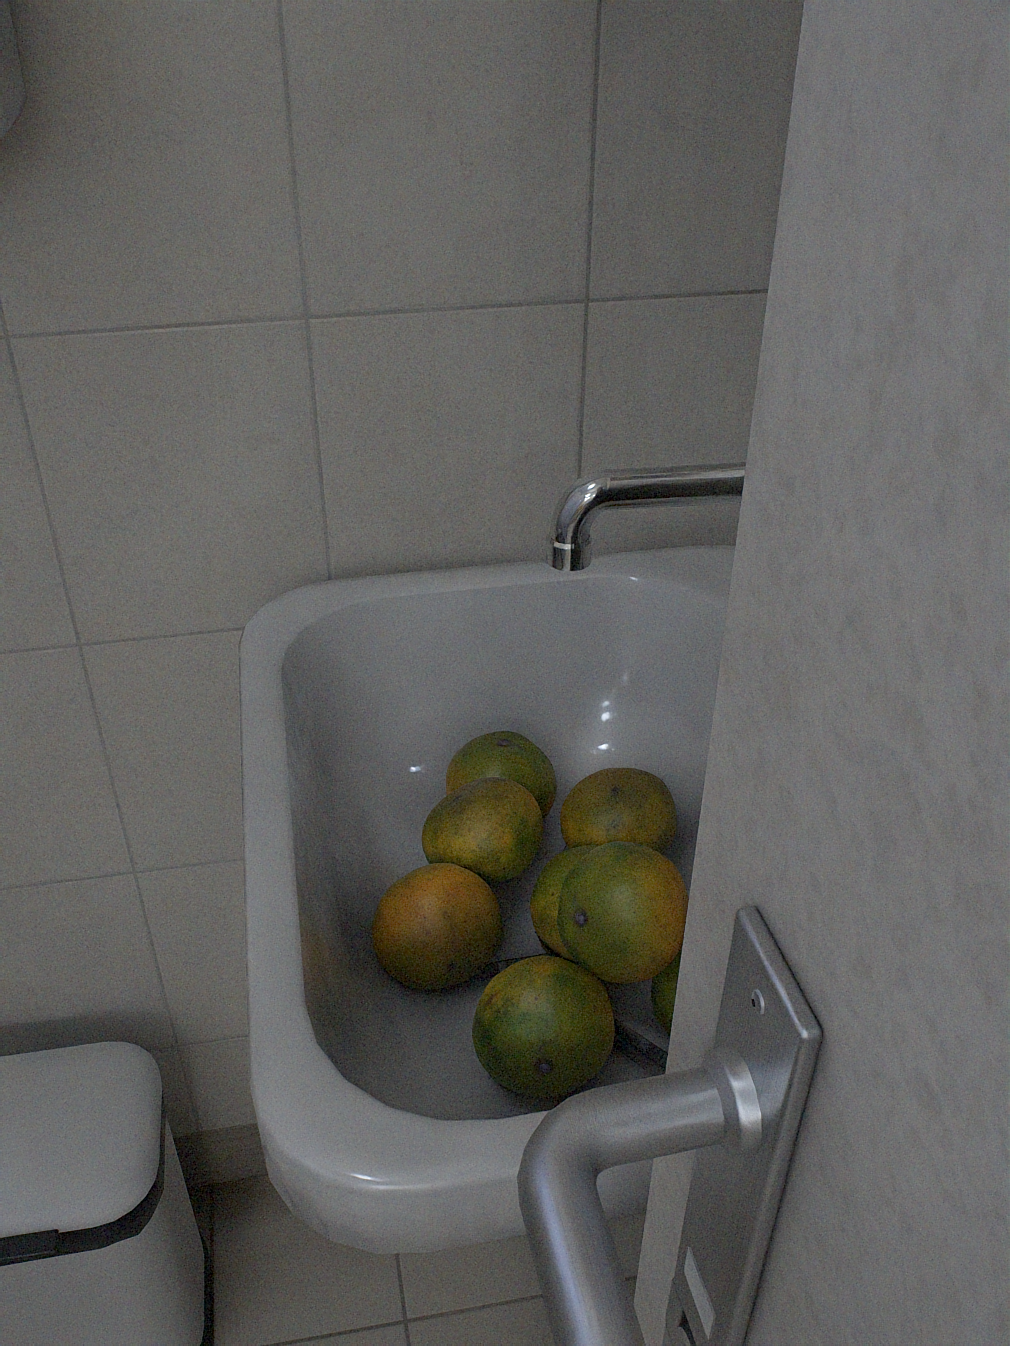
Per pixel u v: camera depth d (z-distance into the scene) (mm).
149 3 708
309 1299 1271
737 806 299
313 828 739
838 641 234
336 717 878
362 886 794
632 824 800
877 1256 250
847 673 232
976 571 185
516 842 765
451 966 730
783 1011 270
